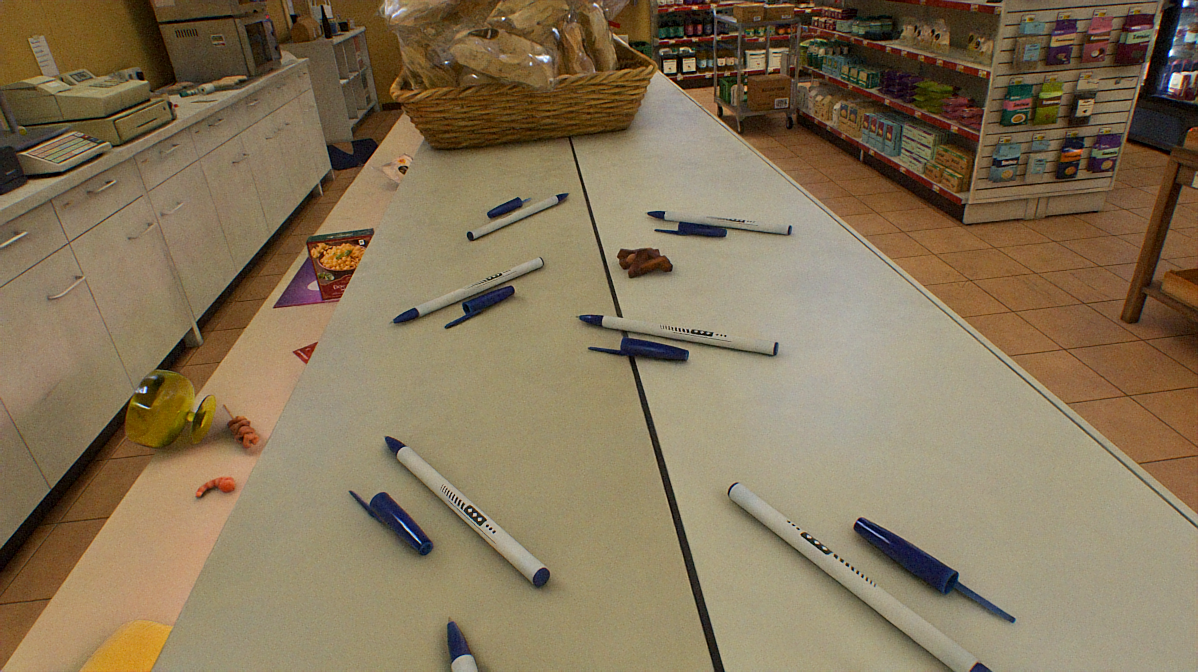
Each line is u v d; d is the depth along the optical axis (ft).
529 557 0.985
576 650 0.880
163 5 12.866
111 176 8.524
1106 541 0.968
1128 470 1.088
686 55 24.784
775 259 1.900
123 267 8.581
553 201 2.422
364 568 1.026
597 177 2.700
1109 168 11.669
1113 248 10.979
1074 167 11.661
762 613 0.909
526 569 0.972
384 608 0.959
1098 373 8.028
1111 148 11.501
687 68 24.960
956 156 12.338
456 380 1.469
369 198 6.885
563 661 0.868
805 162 16.268
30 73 10.174
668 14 25.237
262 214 13.033
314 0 24.071
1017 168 11.734
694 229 2.075
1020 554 0.960
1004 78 11.001
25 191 7.144
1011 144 11.453
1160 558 0.934
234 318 11.014
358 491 1.179
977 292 9.999
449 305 1.792
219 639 0.931
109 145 8.492
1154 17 10.766
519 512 1.108
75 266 7.698
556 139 3.298
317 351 1.625
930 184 12.936
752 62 25.168
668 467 1.177
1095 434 1.172
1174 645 0.821
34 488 6.744
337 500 1.162
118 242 8.532
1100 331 8.829
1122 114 11.465
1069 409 1.237
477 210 2.451
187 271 10.108
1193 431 7.011
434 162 3.085
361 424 1.352
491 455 1.240
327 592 0.991
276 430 1.354
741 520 1.058
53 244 7.382
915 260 11.101
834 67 17.064
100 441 8.094
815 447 1.195
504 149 3.200
